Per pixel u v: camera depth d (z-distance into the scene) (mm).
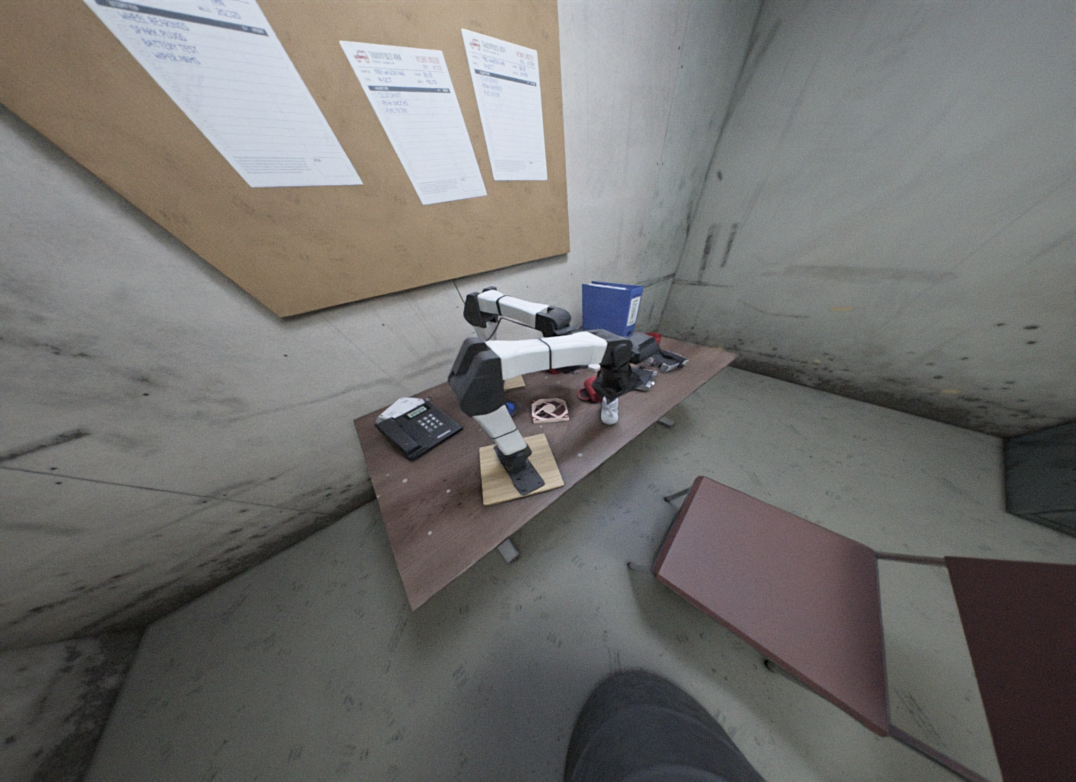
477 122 595
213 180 434
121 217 419
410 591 428
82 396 511
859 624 474
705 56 866
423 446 681
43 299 423
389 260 660
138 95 357
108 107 350
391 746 650
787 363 1596
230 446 732
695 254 1549
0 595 627
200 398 624
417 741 652
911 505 973
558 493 547
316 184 505
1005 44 673
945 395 1195
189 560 875
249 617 922
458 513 536
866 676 424
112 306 467
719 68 929
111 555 720
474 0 482
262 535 997
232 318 571
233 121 411
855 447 1208
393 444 740
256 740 684
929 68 756
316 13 397
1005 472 1029
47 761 648
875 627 469
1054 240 794
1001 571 392
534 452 633
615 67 720
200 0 343
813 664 441
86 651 805
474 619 842
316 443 891
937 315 1054
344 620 882
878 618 478
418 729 668
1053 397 989
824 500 1025
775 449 1251
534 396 859
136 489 660
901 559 516
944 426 1247
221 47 370
